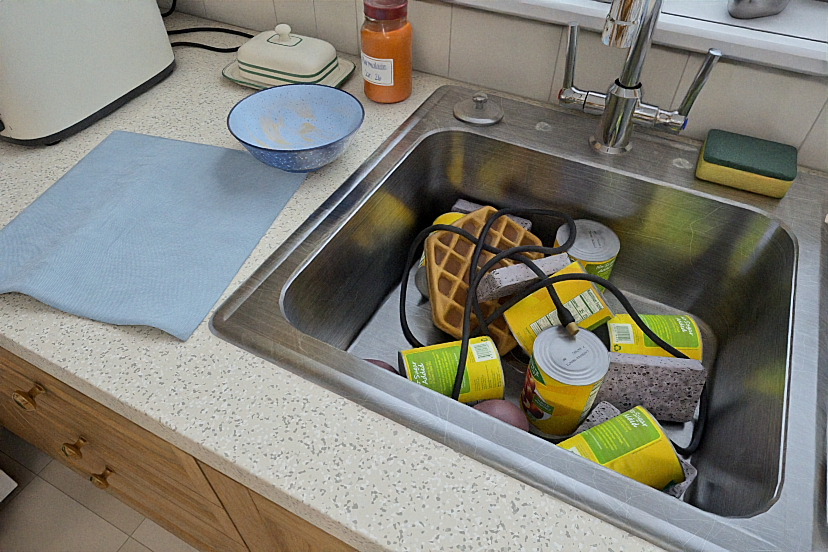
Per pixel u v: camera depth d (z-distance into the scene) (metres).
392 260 0.742
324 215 0.607
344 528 0.389
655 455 0.497
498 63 0.774
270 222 0.601
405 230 0.752
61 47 0.660
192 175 0.657
